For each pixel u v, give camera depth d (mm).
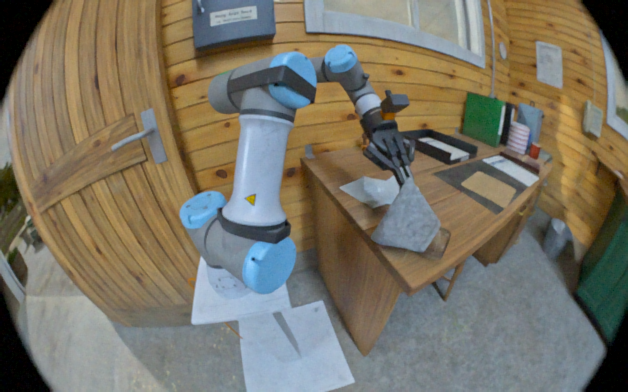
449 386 501
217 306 350
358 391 593
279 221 252
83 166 345
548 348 348
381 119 372
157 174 477
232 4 399
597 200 444
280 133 234
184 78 527
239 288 361
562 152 788
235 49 551
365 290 550
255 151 225
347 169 701
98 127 332
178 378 577
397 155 388
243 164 230
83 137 313
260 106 210
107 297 599
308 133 804
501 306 754
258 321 464
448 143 887
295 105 222
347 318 840
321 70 368
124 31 230
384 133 390
